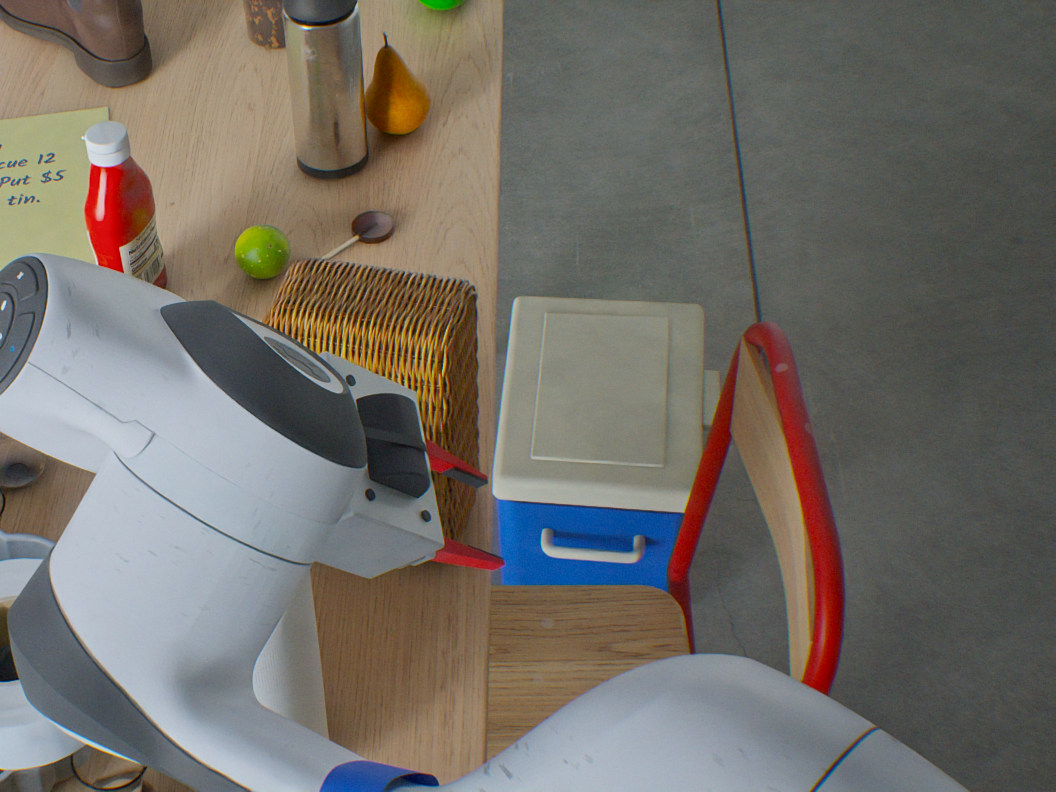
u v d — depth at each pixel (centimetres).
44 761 133.0
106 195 171.2
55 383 73.9
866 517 245.6
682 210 295.1
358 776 68.4
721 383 266.6
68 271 75.9
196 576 71.3
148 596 71.6
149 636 71.8
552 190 302.9
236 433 70.5
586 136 312.0
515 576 235.1
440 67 205.2
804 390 263.6
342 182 192.7
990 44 316.1
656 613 182.7
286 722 73.4
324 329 139.8
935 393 259.9
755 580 240.5
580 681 178.0
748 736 59.5
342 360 91.4
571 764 61.9
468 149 193.9
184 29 217.4
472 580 152.4
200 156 199.1
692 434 223.2
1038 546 238.5
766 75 317.8
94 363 73.6
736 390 166.0
